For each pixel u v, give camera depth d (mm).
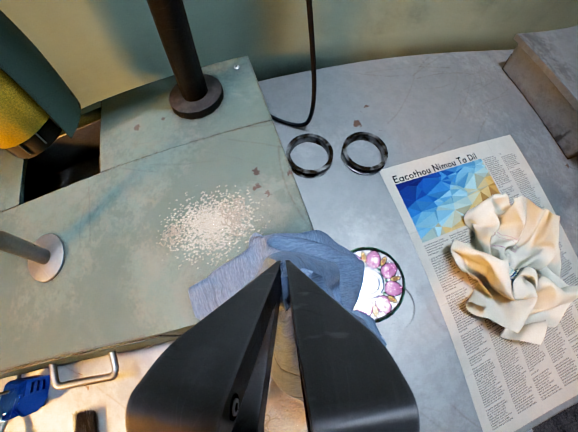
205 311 257
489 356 334
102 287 265
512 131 478
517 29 551
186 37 258
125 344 256
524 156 458
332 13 430
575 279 372
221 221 288
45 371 311
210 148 326
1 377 256
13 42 194
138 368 324
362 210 410
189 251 282
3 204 295
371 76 509
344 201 415
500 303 336
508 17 510
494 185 431
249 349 67
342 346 63
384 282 333
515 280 319
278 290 110
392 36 508
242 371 61
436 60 539
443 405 313
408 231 399
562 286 338
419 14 467
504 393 313
